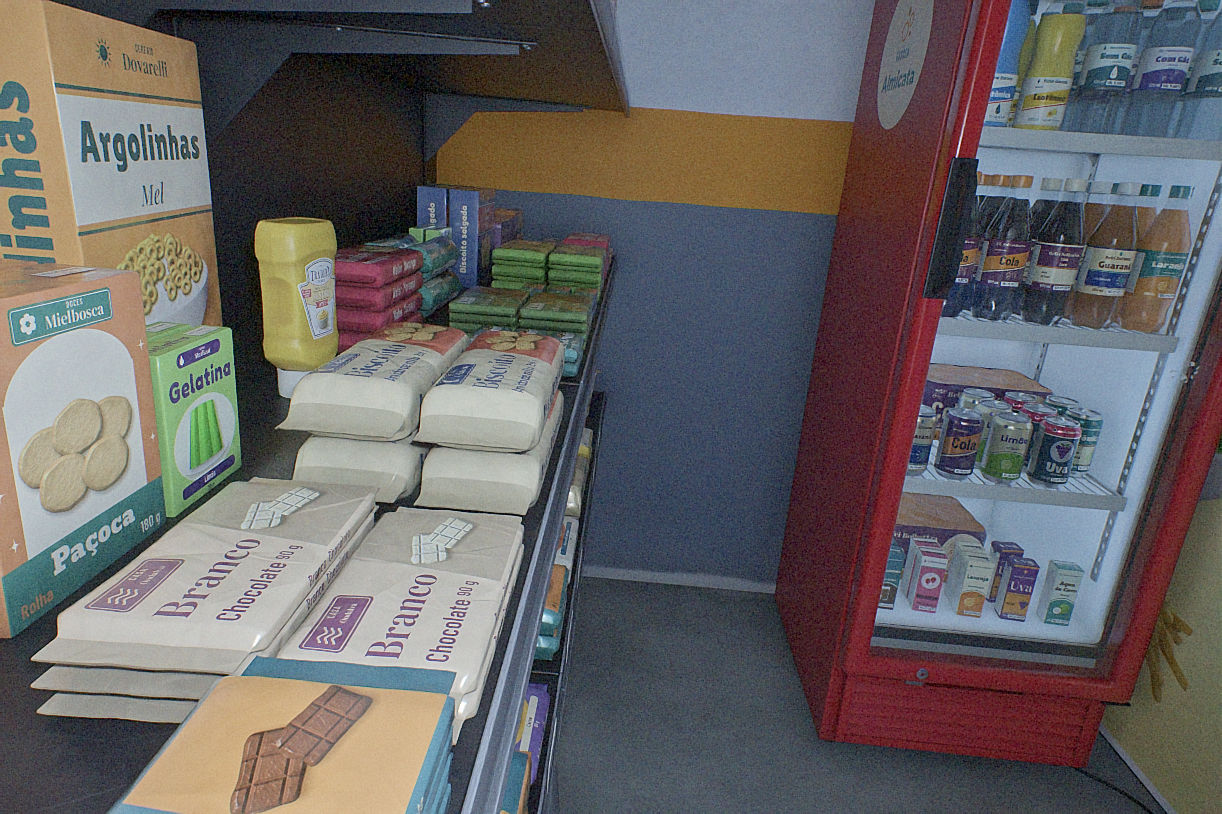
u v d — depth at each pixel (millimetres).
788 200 1779
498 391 454
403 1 560
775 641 1884
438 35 760
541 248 1218
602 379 1927
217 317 634
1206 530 1293
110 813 203
